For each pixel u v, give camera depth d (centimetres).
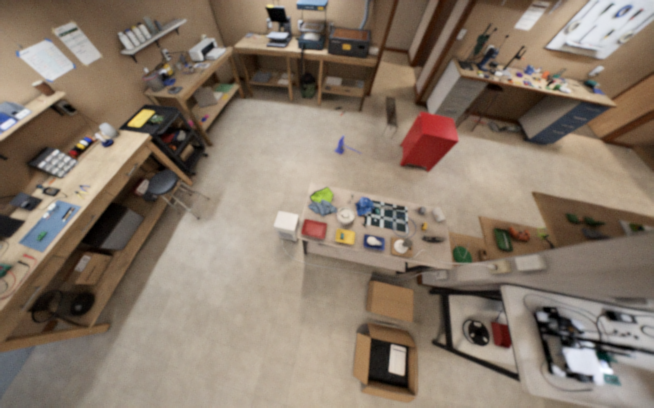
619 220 87.4
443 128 212.9
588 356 81.9
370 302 167.2
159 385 143.1
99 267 162.8
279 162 264.8
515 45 229.5
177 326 165.2
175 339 160.0
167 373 147.4
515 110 302.7
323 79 333.7
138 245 181.3
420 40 378.8
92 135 166.7
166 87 209.2
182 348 156.8
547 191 246.6
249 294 181.0
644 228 82.2
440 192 242.8
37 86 118.4
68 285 160.2
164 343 158.1
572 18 192.7
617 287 74.4
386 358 148.4
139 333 161.1
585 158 282.8
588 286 81.9
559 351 88.8
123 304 172.6
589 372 78.7
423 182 250.6
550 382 82.5
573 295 103.1
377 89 365.4
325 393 143.6
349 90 308.0
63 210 126.1
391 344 153.4
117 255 175.7
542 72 246.1
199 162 264.9
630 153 293.0
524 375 84.5
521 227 127.4
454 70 252.7
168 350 155.6
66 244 121.9
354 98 346.9
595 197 242.7
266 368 151.6
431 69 292.5
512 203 235.7
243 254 200.6
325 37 262.7
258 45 267.1
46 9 119.0
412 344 144.9
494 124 319.4
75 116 151.0
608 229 84.8
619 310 97.8
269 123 307.3
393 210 140.1
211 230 213.6
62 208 127.0
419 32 393.1
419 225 134.2
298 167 260.5
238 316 171.1
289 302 178.1
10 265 105.8
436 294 172.4
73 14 133.3
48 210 126.0
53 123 138.2
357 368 143.3
